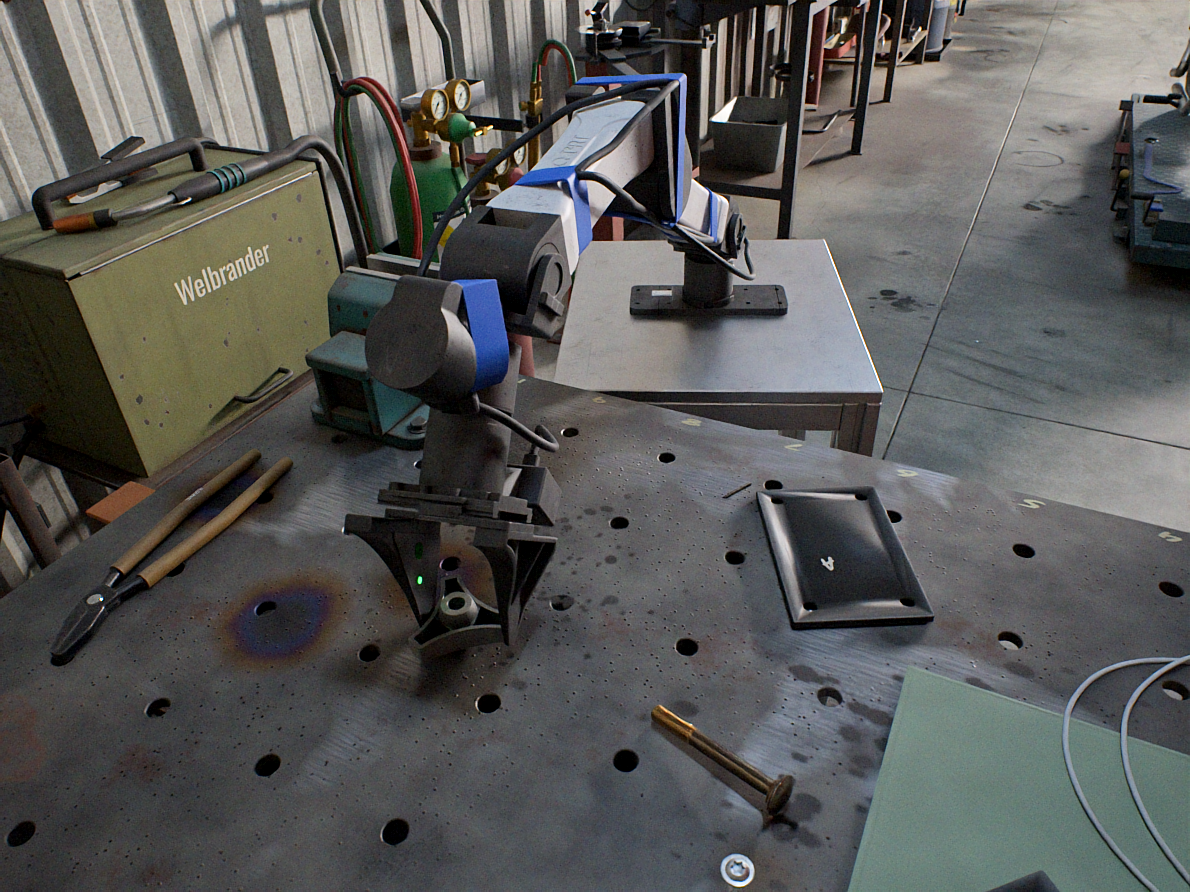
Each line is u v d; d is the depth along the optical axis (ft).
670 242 3.332
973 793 1.647
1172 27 22.219
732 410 3.126
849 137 15.249
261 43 5.834
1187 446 7.392
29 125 4.667
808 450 2.609
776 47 16.219
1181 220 9.390
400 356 1.650
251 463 2.642
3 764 1.805
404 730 1.837
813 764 1.729
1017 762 1.697
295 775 1.757
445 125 5.952
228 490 2.564
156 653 2.045
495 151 6.583
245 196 4.371
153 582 2.227
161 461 4.277
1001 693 1.850
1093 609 2.036
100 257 3.750
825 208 12.417
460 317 1.709
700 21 9.180
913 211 12.183
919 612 2.020
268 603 2.180
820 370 3.161
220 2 5.536
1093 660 1.912
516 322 1.852
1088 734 1.742
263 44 5.840
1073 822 1.590
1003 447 7.491
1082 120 15.568
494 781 1.728
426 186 6.150
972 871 1.523
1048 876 1.510
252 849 1.628
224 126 5.781
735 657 1.964
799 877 1.542
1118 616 2.014
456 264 1.889
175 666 2.009
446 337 1.622
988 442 7.561
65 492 5.353
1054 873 1.514
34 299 3.835
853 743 1.765
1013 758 1.705
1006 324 9.327
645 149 2.333
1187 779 1.650
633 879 1.552
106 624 2.130
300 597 2.181
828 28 19.220
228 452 2.729
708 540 2.294
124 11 4.982
